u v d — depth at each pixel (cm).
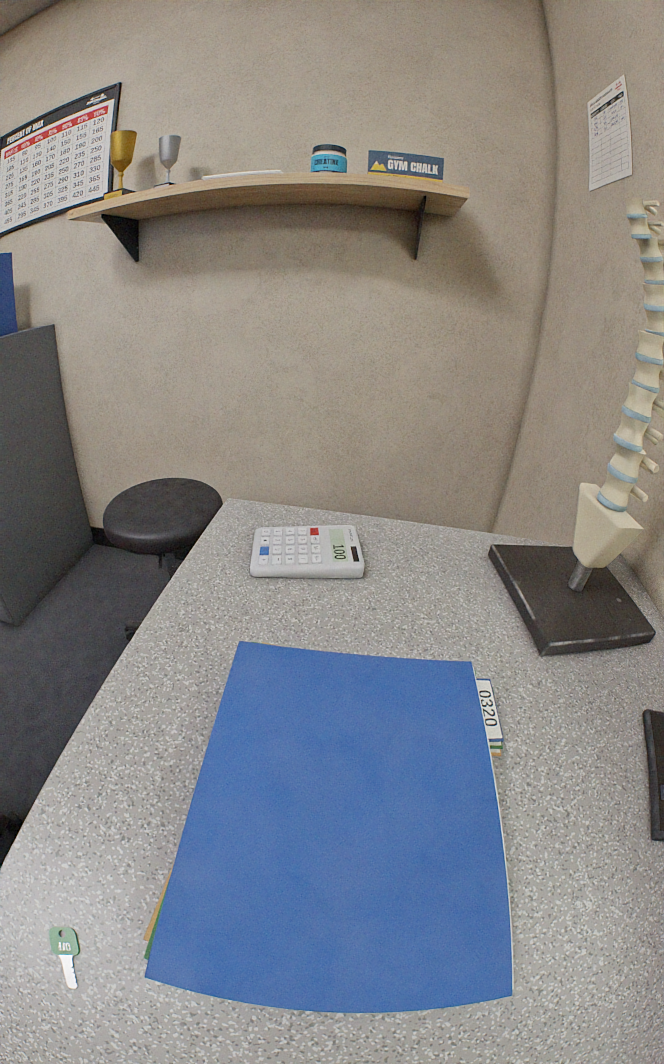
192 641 41.4
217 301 114.5
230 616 44.9
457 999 11.8
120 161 78.8
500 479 128.7
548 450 95.6
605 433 66.8
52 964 13.0
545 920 17.2
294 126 80.1
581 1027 7.8
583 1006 9.5
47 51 55.0
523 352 105.5
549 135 65.4
